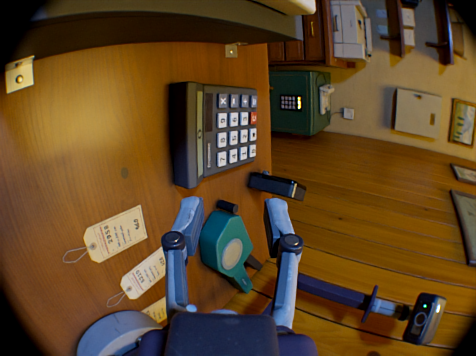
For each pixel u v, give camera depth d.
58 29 0.098
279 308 0.081
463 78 1.108
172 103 0.297
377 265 0.594
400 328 0.389
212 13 0.178
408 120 1.469
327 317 0.469
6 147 0.135
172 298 0.080
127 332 0.238
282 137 1.857
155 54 0.260
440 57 1.173
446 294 0.424
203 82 0.341
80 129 0.206
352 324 0.437
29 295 0.160
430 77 1.295
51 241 0.191
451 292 0.423
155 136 0.293
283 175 1.204
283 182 0.451
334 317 0.466
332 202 0.937
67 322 0.203
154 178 0.305
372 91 1.639
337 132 1.954
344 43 1.245
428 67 1.273
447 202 0.827
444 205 0.810
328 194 0.999
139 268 0.303
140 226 0.297
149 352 0.051
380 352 0.350
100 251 0.248
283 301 0.081
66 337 0.198
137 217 0.291
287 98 1.571
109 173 0.247
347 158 1.382
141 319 0.281
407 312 0.322
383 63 1.491
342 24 1.192
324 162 1.338
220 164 0.378
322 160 1.368
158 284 0.339
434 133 1.367
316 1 1.160
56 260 0.196
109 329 0.233
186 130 0.294
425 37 1.182
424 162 1.276
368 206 0.884
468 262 0.484
